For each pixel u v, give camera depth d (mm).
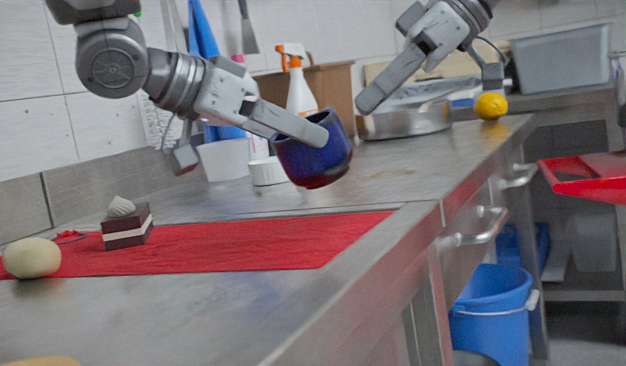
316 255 733
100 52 661
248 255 782
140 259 851
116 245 933
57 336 610
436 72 2549
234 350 496
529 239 1805
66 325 637
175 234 975
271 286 651
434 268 893
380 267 680
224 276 713
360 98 767
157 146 1416
